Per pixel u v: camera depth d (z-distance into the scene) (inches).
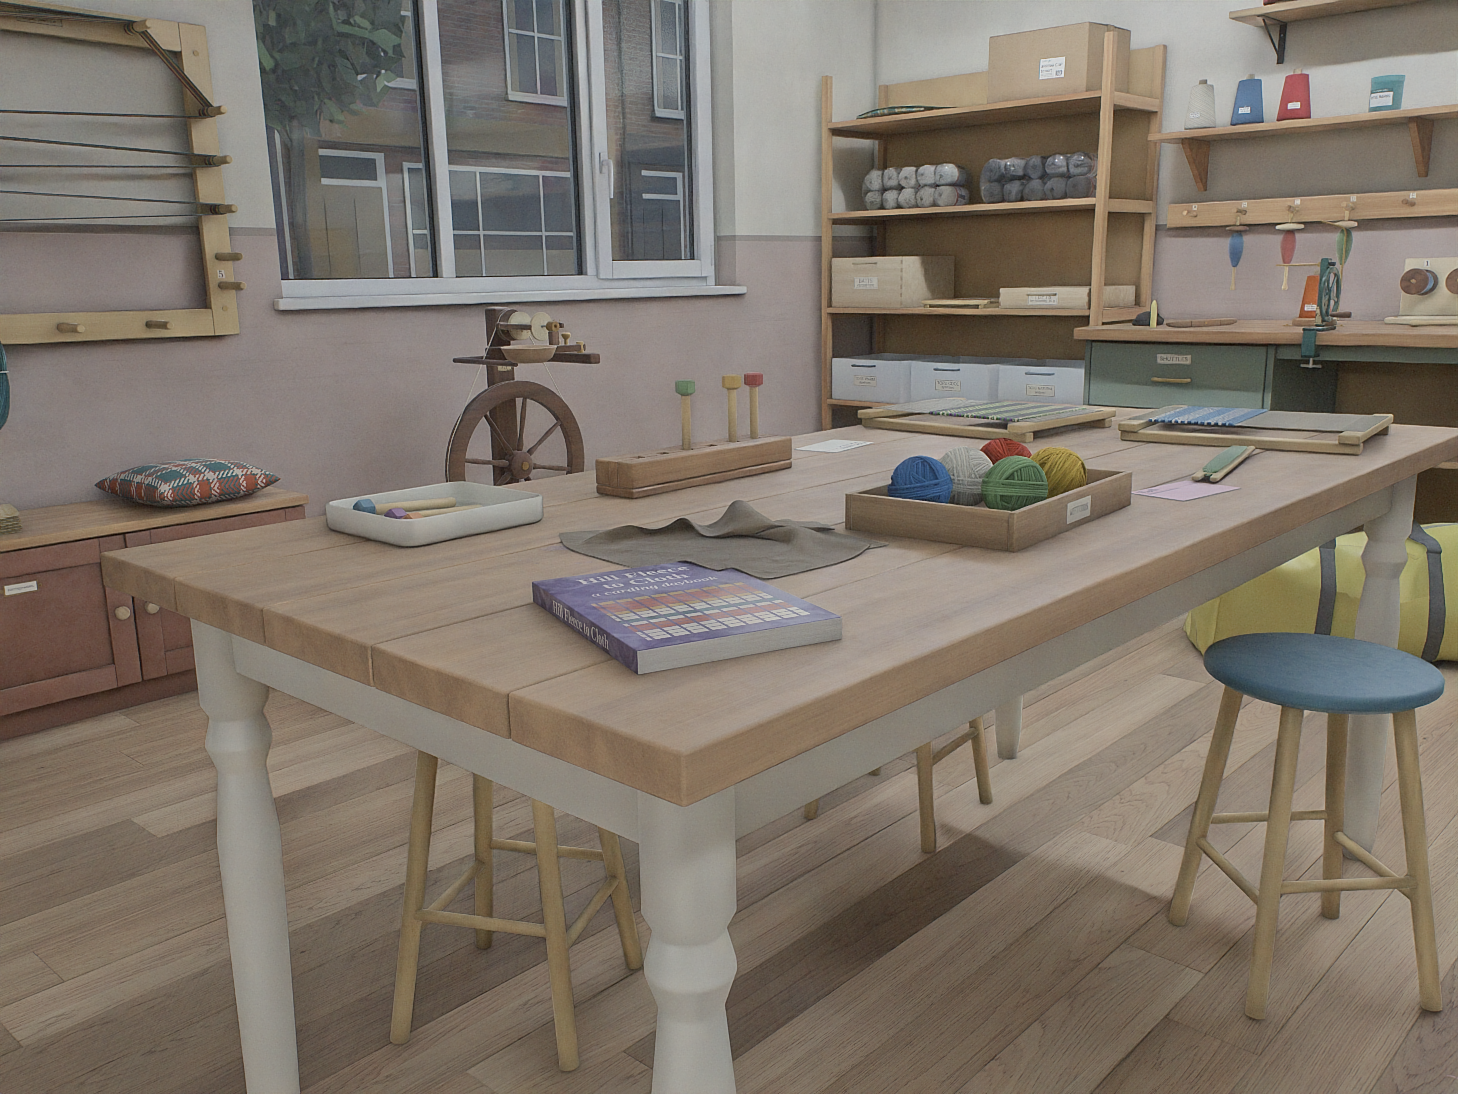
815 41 198.20
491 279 164.03
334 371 144.28
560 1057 63.75
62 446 124.02
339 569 47.18
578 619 38.11
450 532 51.70
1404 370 161.74
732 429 66.94
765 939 75.90
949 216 203.50
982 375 186.89
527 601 42.13
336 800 97.08
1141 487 61.35
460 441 140.01
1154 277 183.77
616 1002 69.73
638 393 180.03
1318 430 79.51
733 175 188.90
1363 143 162.55
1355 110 162.55
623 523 54.83
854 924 77.45
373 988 71.63
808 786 37.37
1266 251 172.66
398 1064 64.75
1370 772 83.13
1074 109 180.72
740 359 195.18
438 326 153.75
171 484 118.52
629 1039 66.41
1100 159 168.42
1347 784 84.34
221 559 49.19
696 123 186.90
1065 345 193.81
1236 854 85.91
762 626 36.20
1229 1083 62.32
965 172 192.22
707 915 33.42
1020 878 82.87
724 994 34.54
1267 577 123.76
